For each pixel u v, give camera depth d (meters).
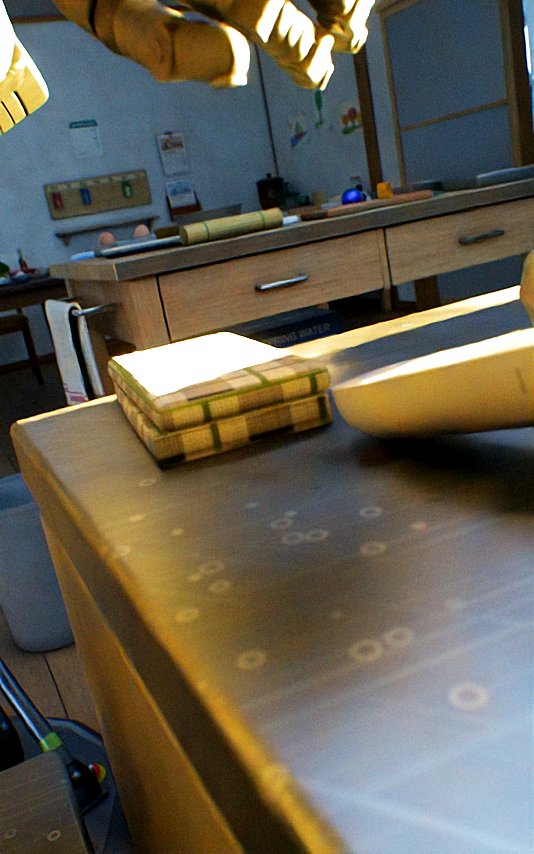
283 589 0.172
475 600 0.154
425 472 0.225
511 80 4.025
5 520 1.687
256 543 0.198
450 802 0.106
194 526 0.216
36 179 5.843
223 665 0.147
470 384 0.210
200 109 6.304
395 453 0.245
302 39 0.240
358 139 5.476
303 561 0.184
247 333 2.285
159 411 0.269
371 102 5.207
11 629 1.827
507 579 0.159
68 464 0.297
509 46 3.980
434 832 0.101
